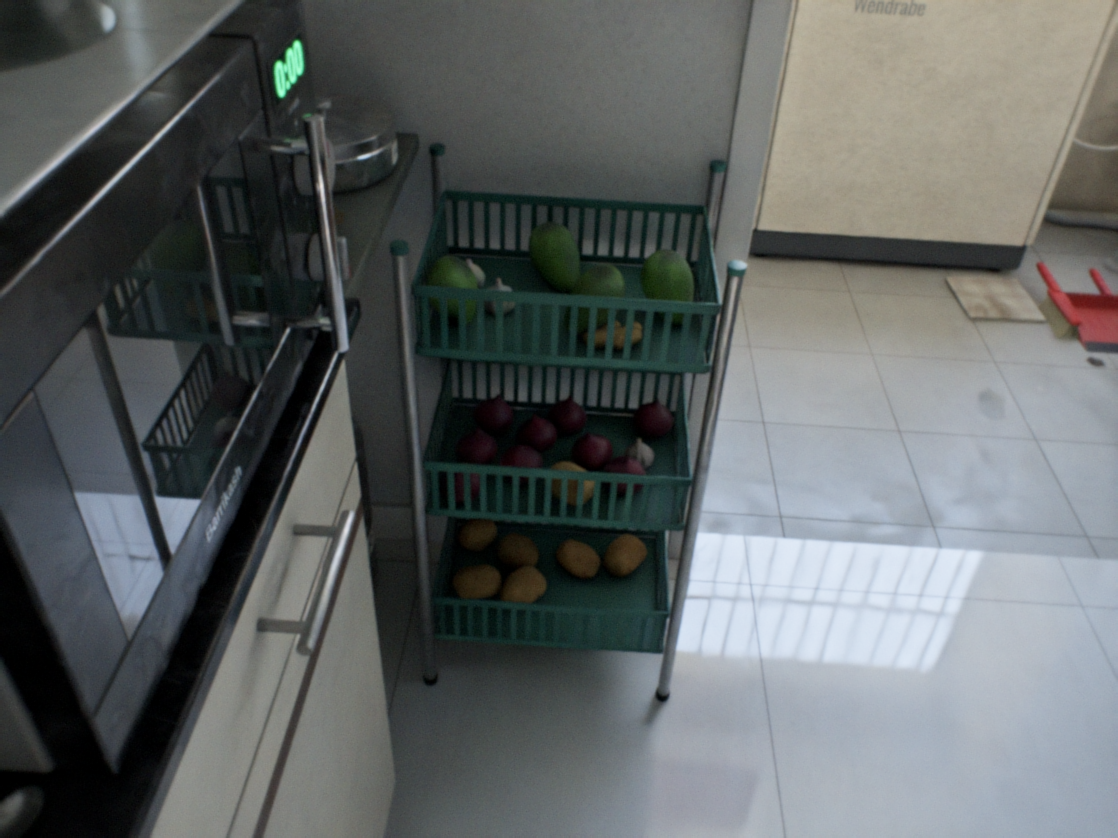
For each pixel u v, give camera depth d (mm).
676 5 1200
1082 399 2244
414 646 1610
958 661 1630
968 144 2454
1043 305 2543
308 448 783
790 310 2505
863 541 1847
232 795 651
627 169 1336
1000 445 2097
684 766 1454
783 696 1561
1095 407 2221
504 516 1332
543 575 1619
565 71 1257
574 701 1537
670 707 1536
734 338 2390
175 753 498
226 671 624
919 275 2679
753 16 1190
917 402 2209
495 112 1296
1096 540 1875
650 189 1353
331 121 1153
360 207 1114
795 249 2671
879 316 2499
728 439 2075
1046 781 1459
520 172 1347
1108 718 1552
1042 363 2357
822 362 2322
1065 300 2480
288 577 750
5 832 454
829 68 2355
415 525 1329
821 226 2616
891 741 1503
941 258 2665
